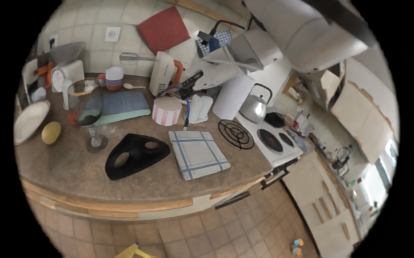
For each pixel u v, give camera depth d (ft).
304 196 3.794
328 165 3.058
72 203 0.350
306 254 1.684
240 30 1.653
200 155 1.006
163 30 1.240
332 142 3.986
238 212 3.370
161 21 1.120
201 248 2.053
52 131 0.341
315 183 3.478
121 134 0.852
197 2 1.099
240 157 1.265
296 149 2.300
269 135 2.021
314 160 3.784
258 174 1.155
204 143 1.155
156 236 1.951
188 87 0.772
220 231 2.645
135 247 1.202
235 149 1.342
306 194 3.732
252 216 3.353
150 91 1.568
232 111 1.715
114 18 0.813
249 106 2.118
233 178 0.996
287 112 4.440
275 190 4.782
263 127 2.325
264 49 0.447
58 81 0.549
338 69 1.137
